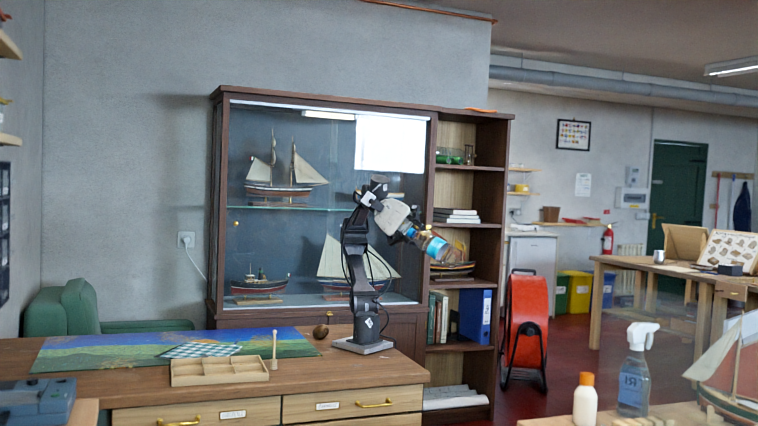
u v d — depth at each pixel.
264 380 1.644
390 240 1.791
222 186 2.949
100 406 1.472
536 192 7.076
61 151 3.049
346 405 1.716
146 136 3.185
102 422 1.504
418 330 3.385
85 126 3.080
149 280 3.242
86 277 3.132
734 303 7.898
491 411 3.643
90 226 3.121
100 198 3.129
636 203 7.470
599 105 7.306
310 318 3.156
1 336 2.153
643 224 7.684
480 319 3.645
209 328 3.229
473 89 3.851
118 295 3.193
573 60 5.124
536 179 7.063
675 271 4.584
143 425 1.524
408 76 3.687
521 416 3.750
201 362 1.732
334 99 3.098
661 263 4.972
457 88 3.810
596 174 7.365
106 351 1.831
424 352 3.453
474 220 3.548
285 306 3.126
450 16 3.757
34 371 1.624
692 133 7.865
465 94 3.833
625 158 7.505
